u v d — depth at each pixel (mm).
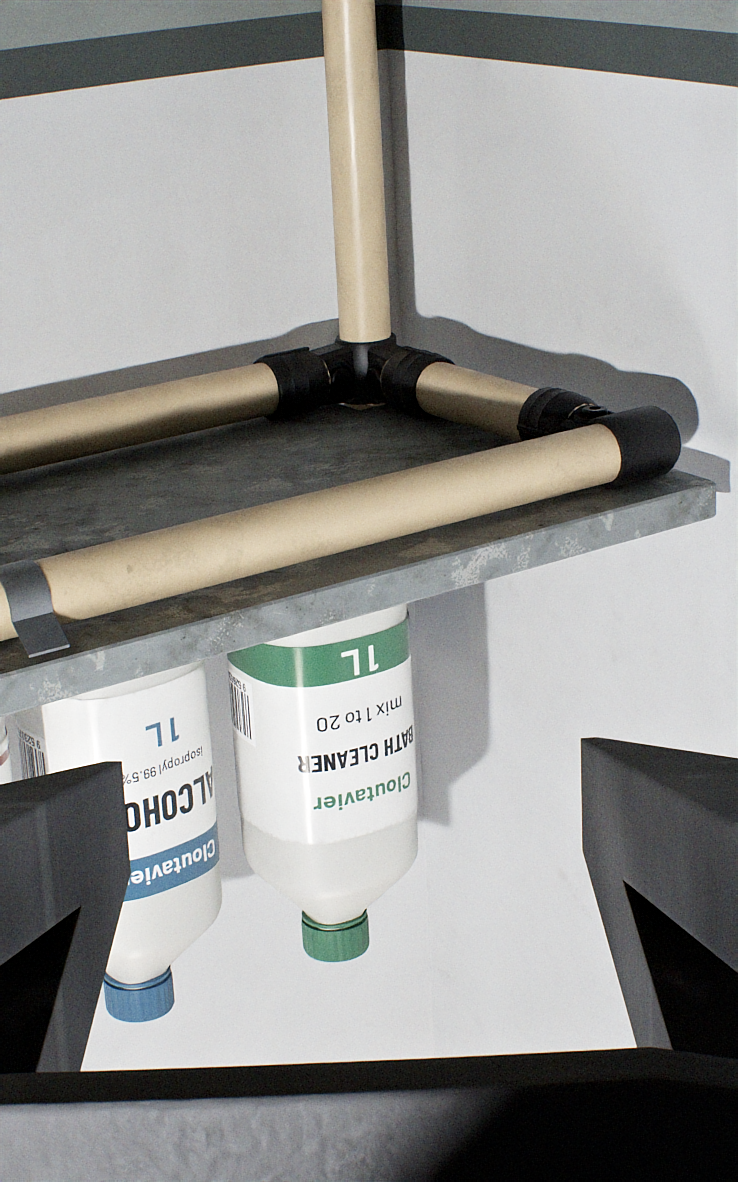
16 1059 169
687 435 1154
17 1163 83
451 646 1377
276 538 973
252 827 1147
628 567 1218
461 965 1449
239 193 1261
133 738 1049
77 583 924
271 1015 1416
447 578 1009
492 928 1409
